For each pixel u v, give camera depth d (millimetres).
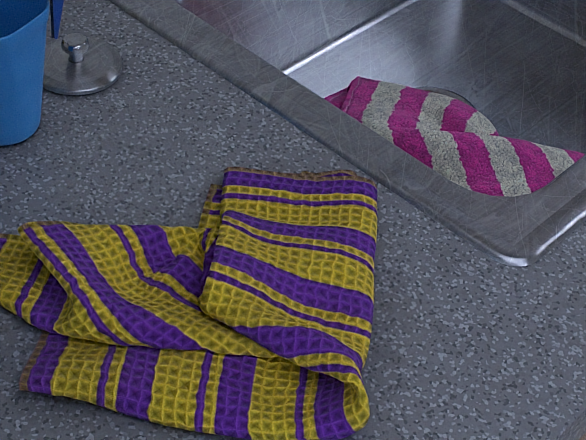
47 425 666
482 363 722
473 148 1054
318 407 663
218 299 690
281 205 790
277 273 718
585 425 727
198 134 855
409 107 1129
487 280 772
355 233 762
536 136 1152
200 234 751
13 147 830
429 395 701
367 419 652
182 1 1035
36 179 809
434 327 740
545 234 801
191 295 722
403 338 731
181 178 820
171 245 762
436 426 686
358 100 1138
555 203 826
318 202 793
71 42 875
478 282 770
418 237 796
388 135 1062
